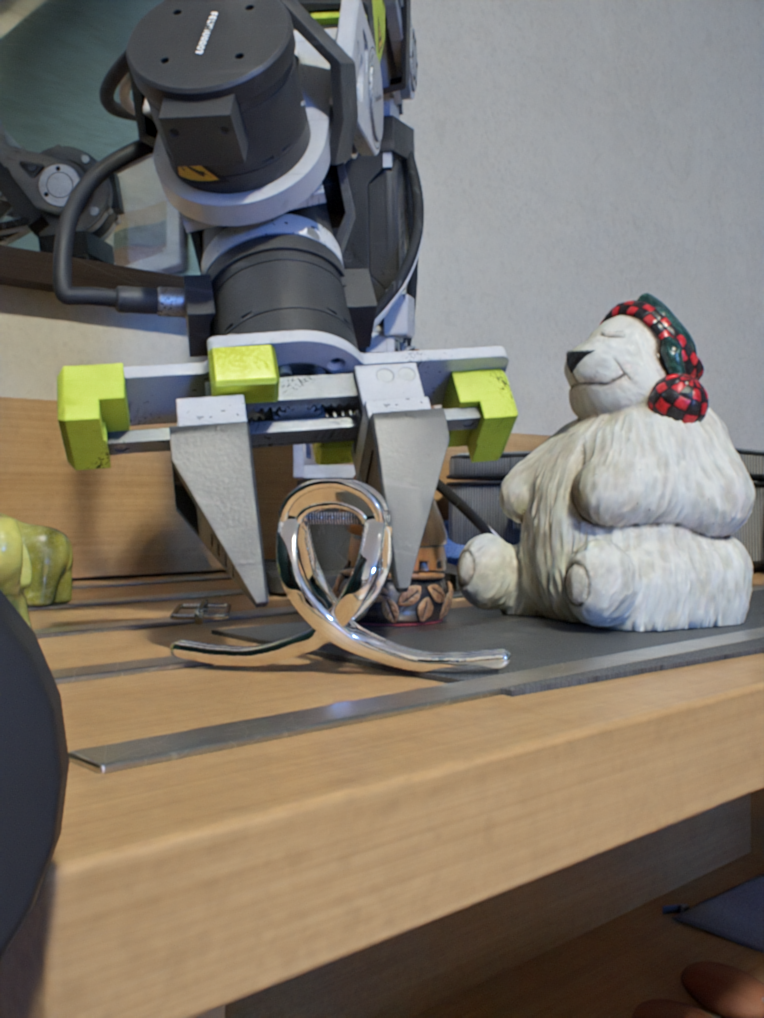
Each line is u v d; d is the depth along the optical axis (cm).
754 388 141.1
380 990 87.5
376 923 19.5
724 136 135.1
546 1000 93.2
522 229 106.5
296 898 18.2
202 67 33.0
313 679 30.9
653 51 123.3
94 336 73.5
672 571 40.8
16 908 12.5
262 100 33.7
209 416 33.7
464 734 23.6
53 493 67.3
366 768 20.6
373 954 86.9
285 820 18.0
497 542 45.9
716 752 28.3
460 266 100.0
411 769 20.5
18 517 65.7
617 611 39.4
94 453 34.7
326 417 36.6
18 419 65.6
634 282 120.8
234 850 17.3
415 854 20.2
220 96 32.7
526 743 22.8
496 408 37.4
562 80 111.0
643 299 46.2
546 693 28.6
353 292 39.0
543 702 27.4
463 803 21.2
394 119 60.6
